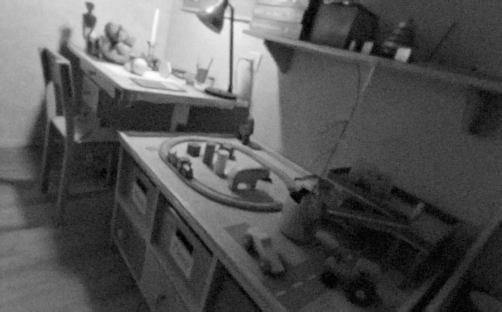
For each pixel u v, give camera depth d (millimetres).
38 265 1084
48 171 1458
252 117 1480
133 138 1104
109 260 1192
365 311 586
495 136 779
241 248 668
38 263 1091
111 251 1240
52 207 1397
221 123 1675
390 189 863
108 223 1399
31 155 1783
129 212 1087
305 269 659
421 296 652
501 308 677
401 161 957
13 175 1550
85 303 994
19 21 1587
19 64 1665
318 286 618
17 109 1750
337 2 903
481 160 802
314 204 695
